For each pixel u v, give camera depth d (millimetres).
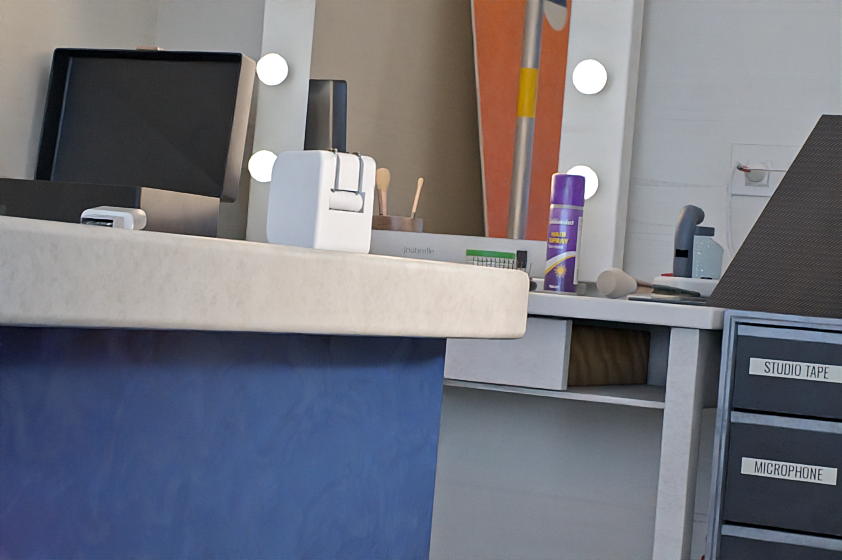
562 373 2325
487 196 2827
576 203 2630
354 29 2945
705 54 2806
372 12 2931
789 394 2188
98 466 648
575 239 2632
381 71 2919
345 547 801
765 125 2759
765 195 2747
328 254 675
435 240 2866
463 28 2856
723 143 2788
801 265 2199
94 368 642
